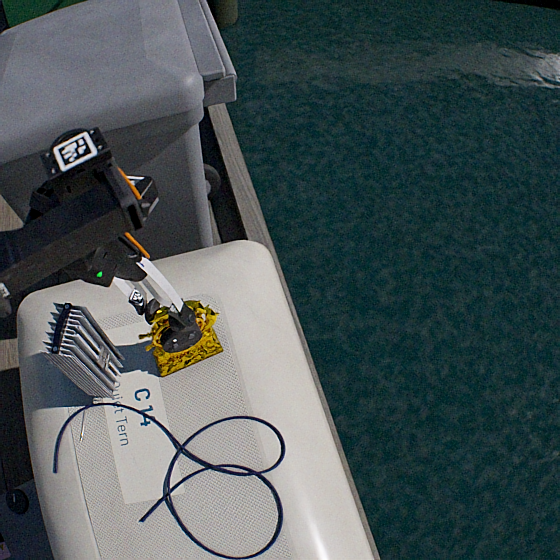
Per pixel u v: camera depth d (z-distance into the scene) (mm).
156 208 1031
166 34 819
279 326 854
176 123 814
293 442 724
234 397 750
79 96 732
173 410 736
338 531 669
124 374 763
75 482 669
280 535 642
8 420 1298
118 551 615
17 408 1320
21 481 1202
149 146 861
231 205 1714
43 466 697
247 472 684
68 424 716
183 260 907
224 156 1739
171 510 656
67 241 323
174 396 748
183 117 807
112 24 838
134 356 779
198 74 779
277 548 631
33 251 311
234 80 823
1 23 2557
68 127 734
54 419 722
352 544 668
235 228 1665
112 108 740
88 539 622
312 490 688
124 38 806
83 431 711
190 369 772
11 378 1369
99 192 337
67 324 568
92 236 335
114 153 846
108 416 726
